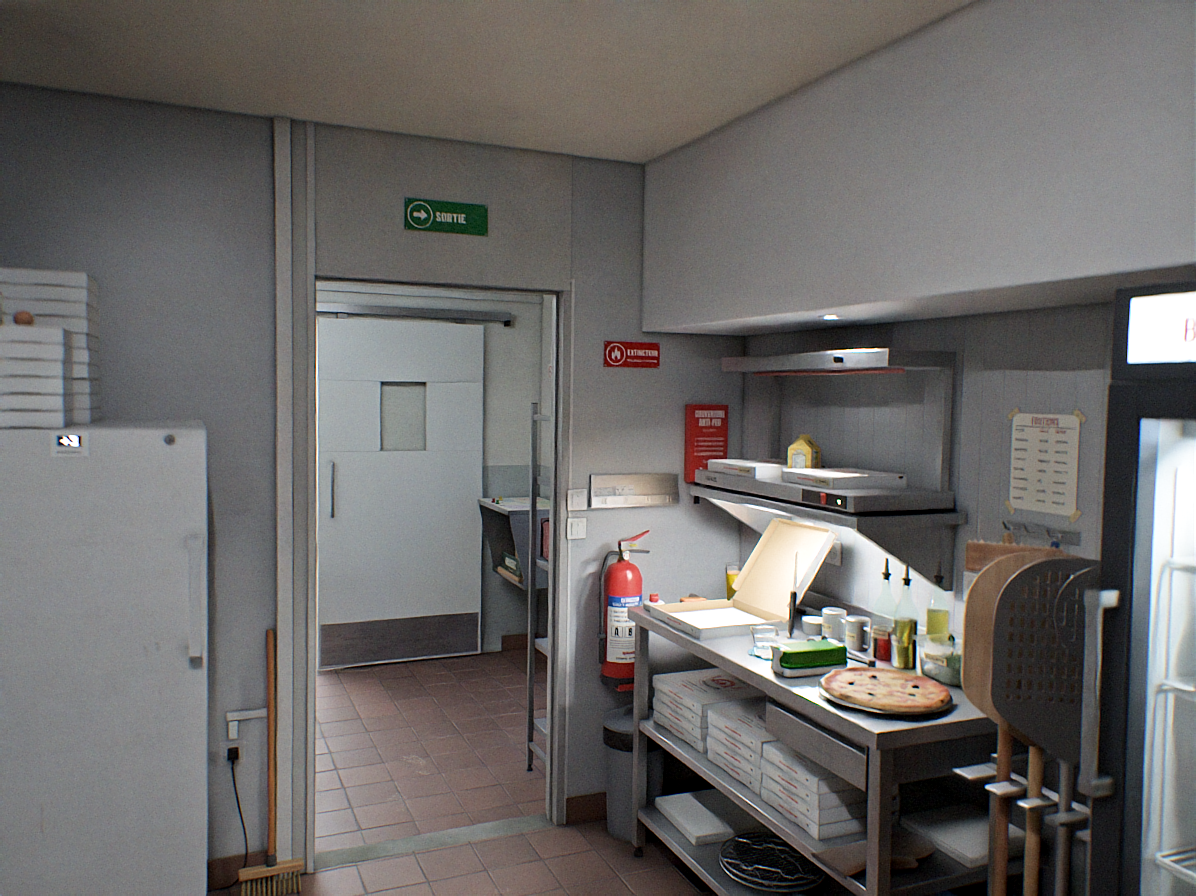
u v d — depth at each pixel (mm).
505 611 6107
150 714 2400
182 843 2448
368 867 3341
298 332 3184
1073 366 2457
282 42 2450
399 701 5104
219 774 3181
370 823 3674
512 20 2272
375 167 3253
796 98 2755
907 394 3014
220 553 3140
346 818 3716
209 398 3099
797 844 2526
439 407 5806
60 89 2891
